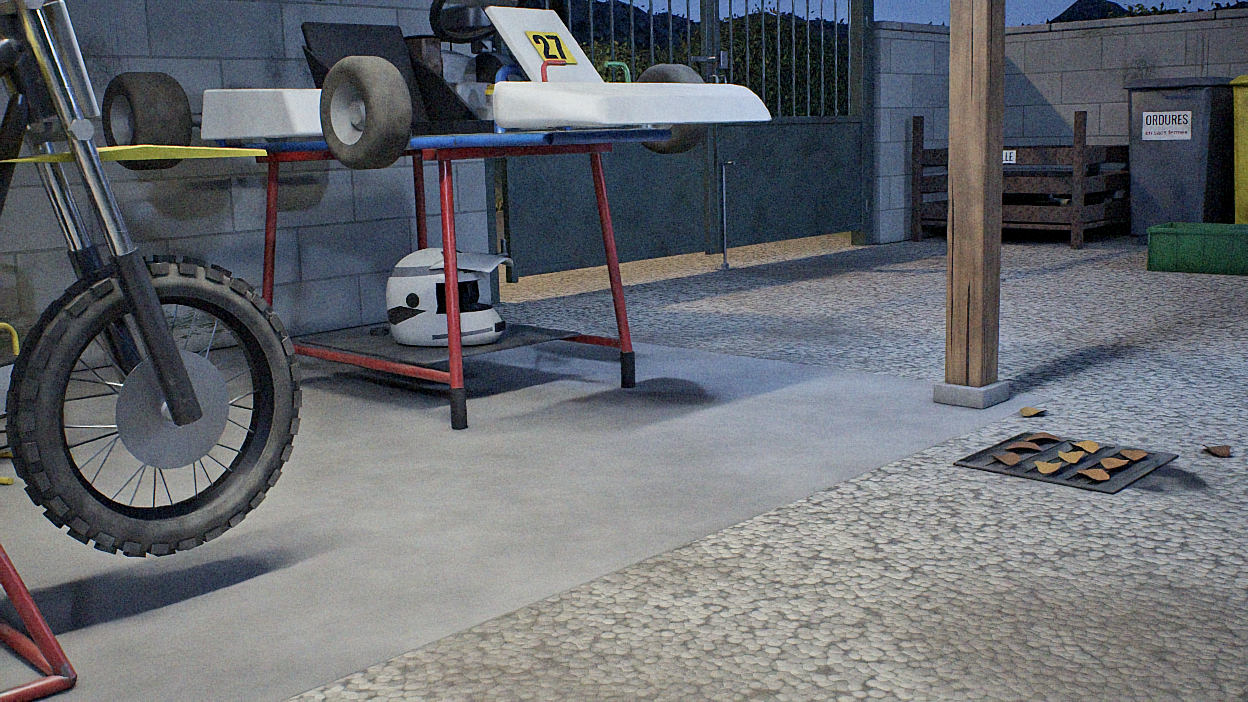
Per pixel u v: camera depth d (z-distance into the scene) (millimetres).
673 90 2794
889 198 7236
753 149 6318
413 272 3283
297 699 1554
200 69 4092
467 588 1921
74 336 1723
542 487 2461
